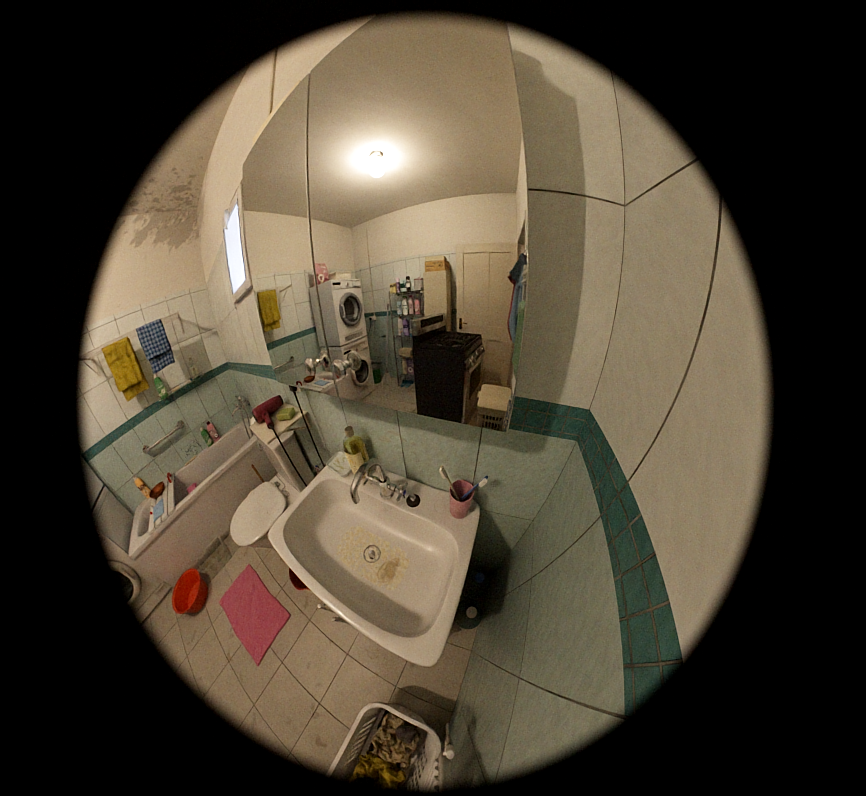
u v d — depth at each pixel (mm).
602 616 103
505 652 283
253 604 603
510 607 412
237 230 457
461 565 395
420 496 591
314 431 842
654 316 122
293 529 498
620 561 121
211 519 818
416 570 490
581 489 281
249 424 1409
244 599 603
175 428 805
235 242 497
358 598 396
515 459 441
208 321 1049
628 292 169
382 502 584
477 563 842
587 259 200
